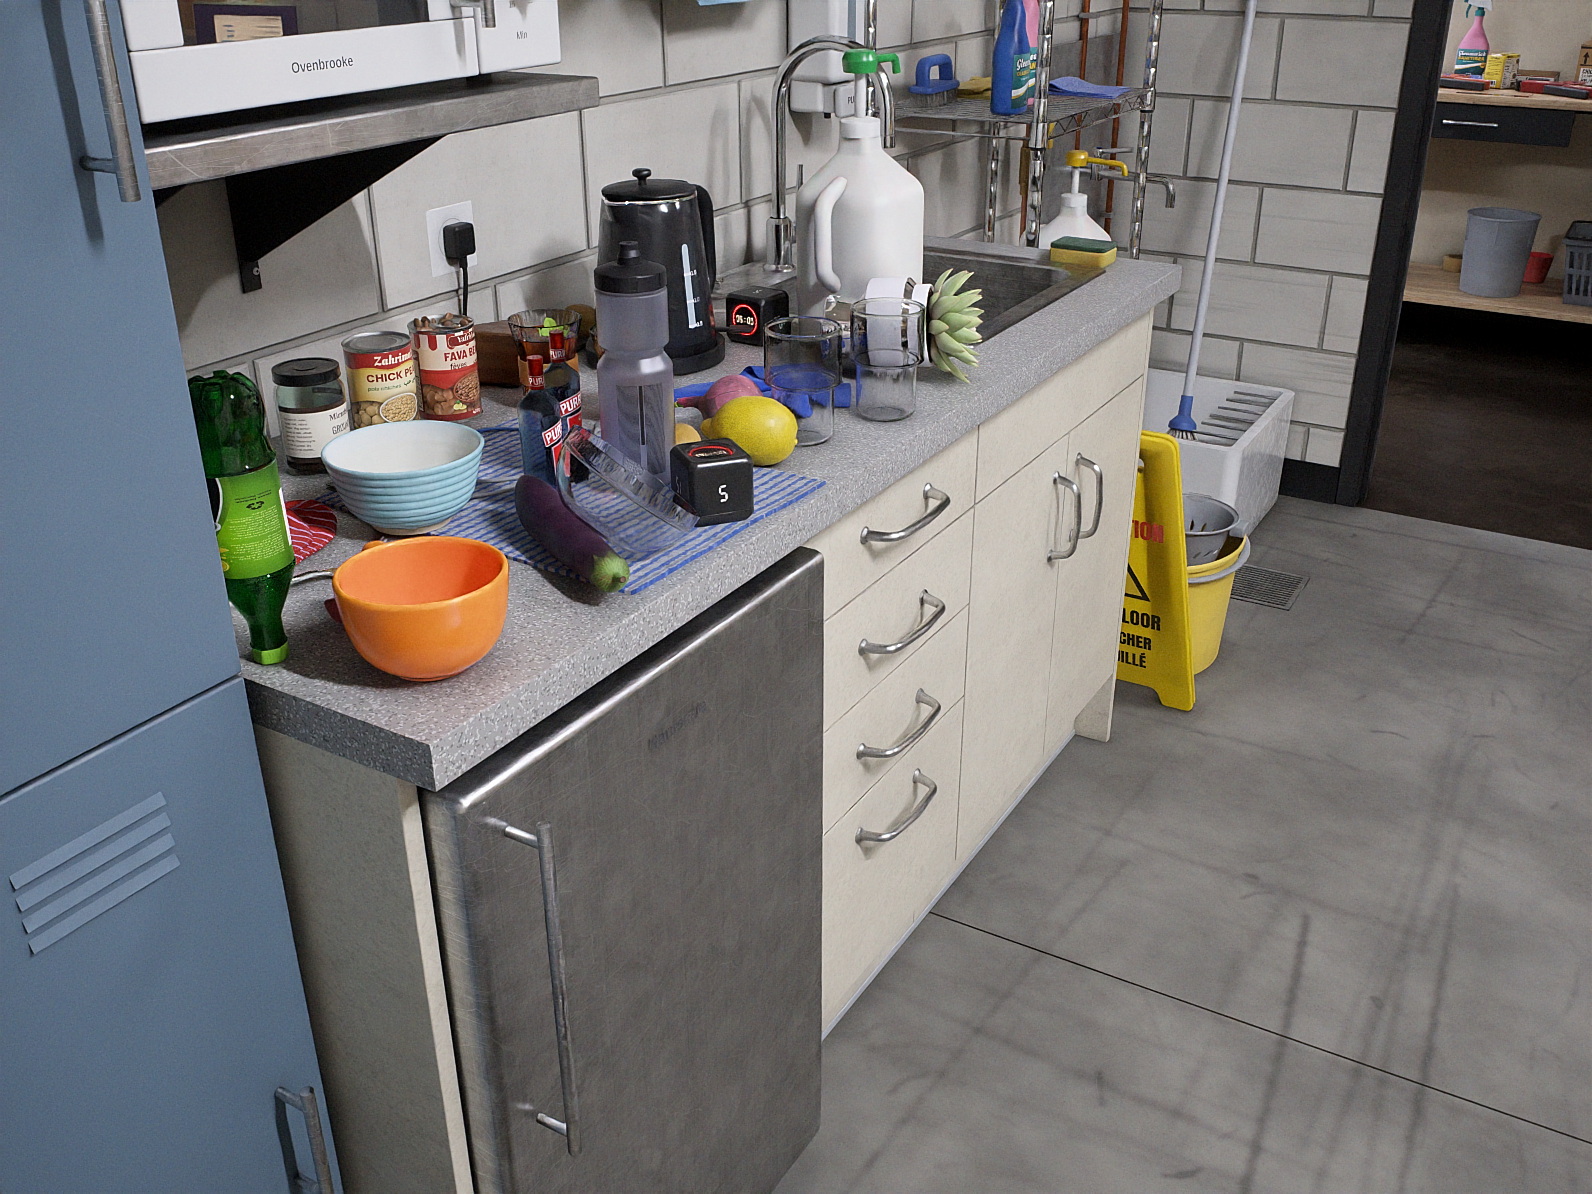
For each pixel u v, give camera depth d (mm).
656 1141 1467
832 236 1854
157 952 1080
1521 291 5126
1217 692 2947
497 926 1153
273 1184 1244
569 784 1196
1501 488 3957
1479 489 3951
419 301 1810
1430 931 2260
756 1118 1666
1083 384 2203
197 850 1092
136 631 1003
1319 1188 1809
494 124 1282
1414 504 3855
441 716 1072
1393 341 3712
